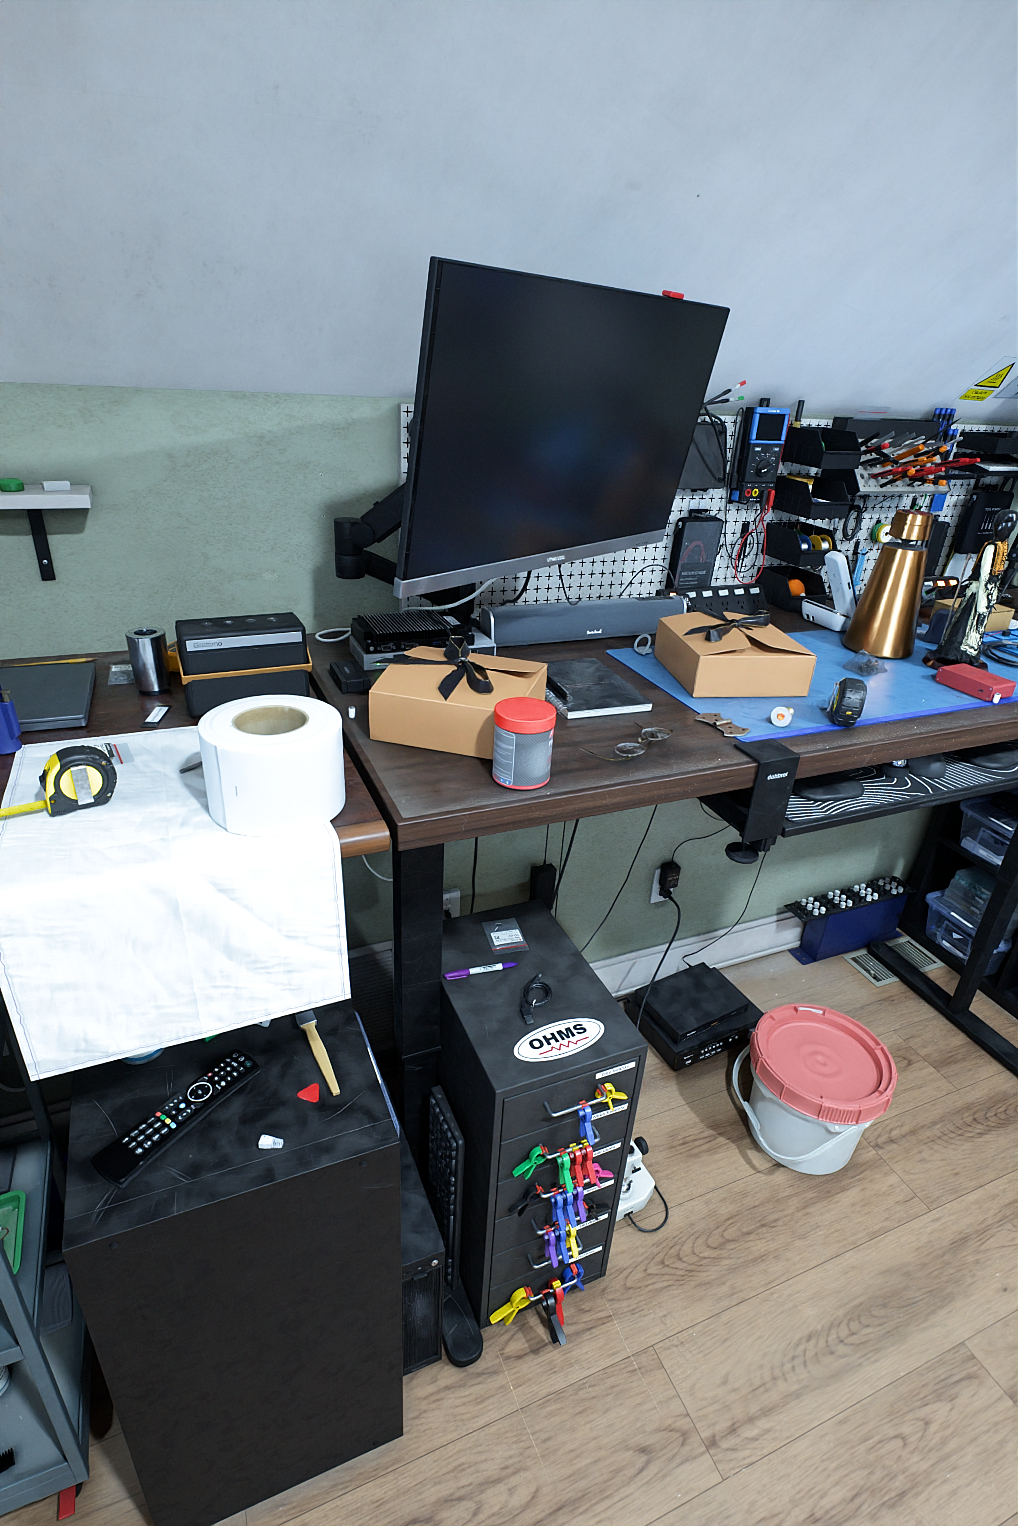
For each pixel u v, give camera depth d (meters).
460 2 0.866
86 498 1.203
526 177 1.076
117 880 0.794
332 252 1.111
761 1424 1.432
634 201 1.151
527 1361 1.501
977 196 1.295
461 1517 1.295
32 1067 0.843
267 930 0.886
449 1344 1.492
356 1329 1.185
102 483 1.288
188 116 0.907
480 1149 1.357
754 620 1.358
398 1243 1.131
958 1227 1.788
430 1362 1.479
